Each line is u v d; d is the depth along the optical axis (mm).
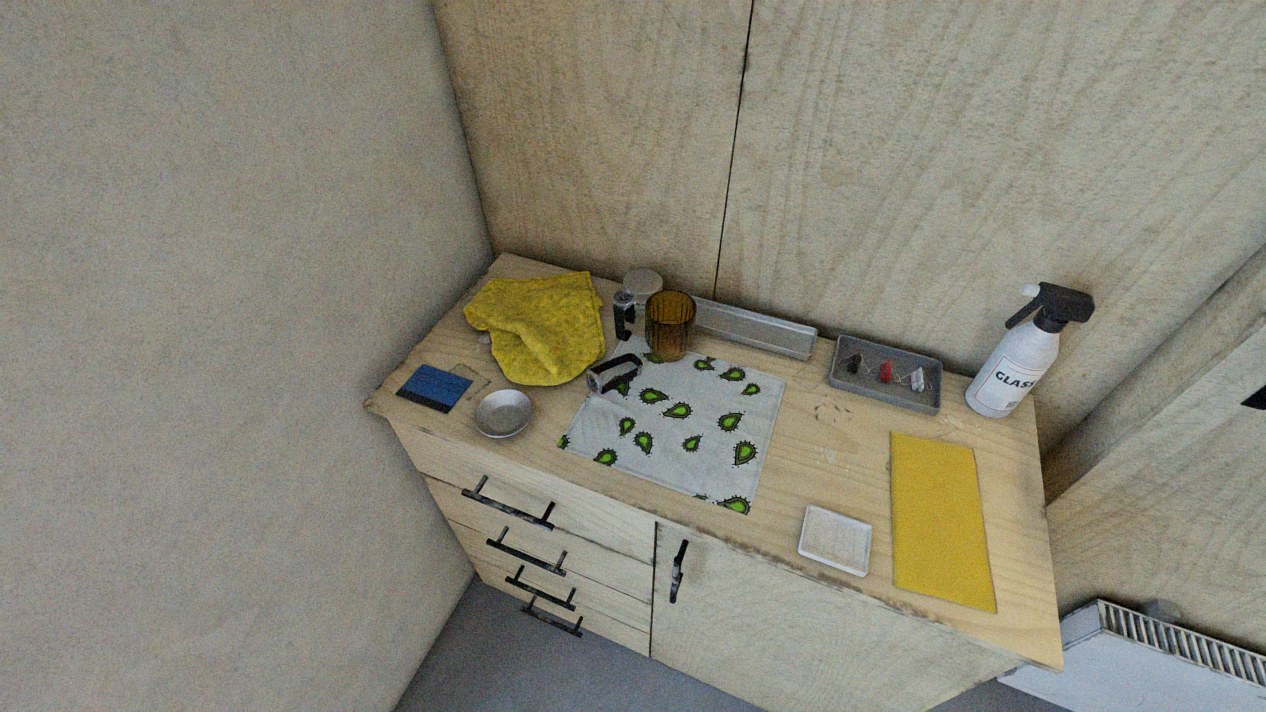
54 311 520
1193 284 709
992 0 591
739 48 719
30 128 471
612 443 817
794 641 907
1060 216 713
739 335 950
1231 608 945
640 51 771
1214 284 700
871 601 676
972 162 708
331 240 790
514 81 880
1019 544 716
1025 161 684
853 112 720
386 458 1045
